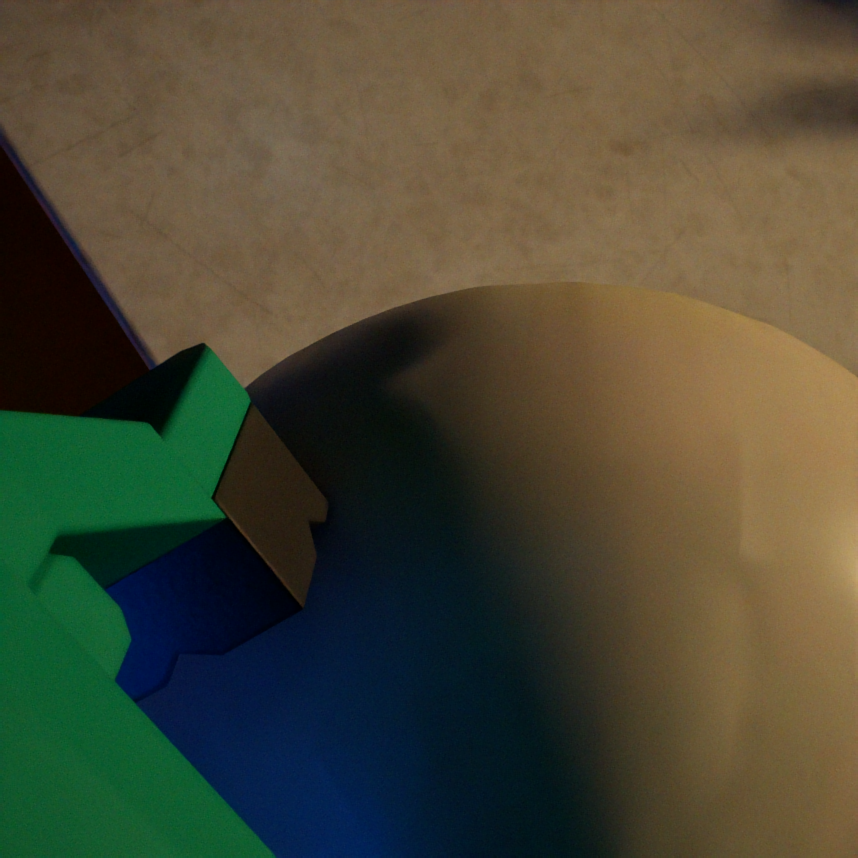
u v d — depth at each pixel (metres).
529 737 0.089
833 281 0.349
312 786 0.093
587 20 0.352
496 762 0.089
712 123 0.351
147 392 0.091
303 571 0.087
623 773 0.088
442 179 0.342
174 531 0.077
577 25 0.351
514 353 0.103
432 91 0.345
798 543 0.094
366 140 0.341
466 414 0.098
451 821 0.089
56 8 0.337
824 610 0.093
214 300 0.332
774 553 0.093
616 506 0.093
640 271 0.344
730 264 0.347
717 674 0.090
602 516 0.092
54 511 0.063
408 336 0.108
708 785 0.089
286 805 0.094
